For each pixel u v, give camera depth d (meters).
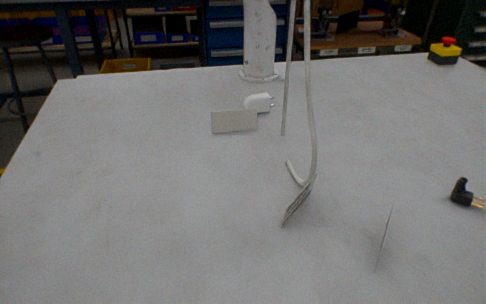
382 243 0.505
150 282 0.478
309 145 0.764
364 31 2.283
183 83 1.028
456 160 0.726
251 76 1.047
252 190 0.638
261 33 0.969
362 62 1.195
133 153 0.729
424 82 1.060
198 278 0.484
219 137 0.786
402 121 0.859
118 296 0.460
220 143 0.765
